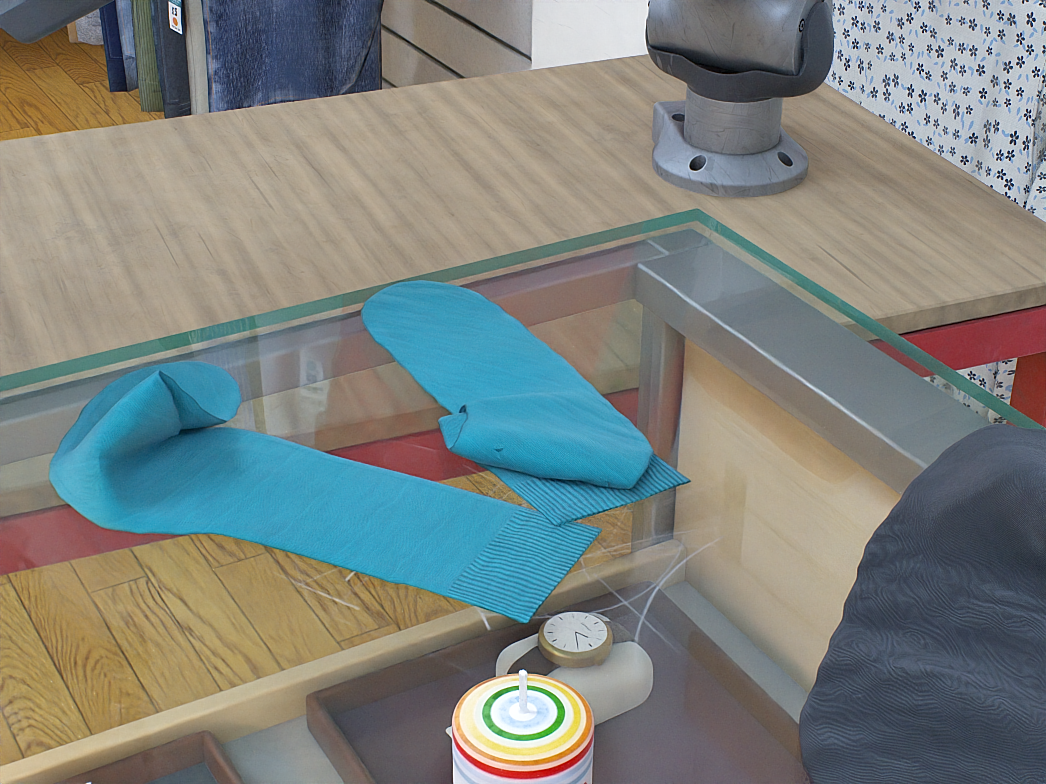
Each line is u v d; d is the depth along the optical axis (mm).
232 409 737
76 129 3463
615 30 2187
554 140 1242
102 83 3688
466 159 1210
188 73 2506
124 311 1011
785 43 1106
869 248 1091
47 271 1056
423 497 679
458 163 1204
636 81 1346
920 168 1202
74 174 1184
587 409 729
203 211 1133
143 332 989
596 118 1279
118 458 672
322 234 1104
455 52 2866
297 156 1213
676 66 1157
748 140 1160
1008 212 1139
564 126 1265
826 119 1280
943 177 1188
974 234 1110
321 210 1135
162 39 2471
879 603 623
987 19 1593
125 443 669
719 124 1156
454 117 1279
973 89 1626
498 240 1098
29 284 1041
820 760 552
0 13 521
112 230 1107
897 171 1197
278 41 2379
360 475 693
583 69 1369
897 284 1048
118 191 1160
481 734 479
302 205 1142
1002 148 1602
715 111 1153
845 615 618
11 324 997
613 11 2180
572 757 476
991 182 1622
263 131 1253
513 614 617
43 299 1024
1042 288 1052
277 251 1082
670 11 1139
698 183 1160
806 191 1167
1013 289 1044
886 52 1733
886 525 665
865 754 554
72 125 3481
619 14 2170
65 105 3576
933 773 547
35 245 1087
